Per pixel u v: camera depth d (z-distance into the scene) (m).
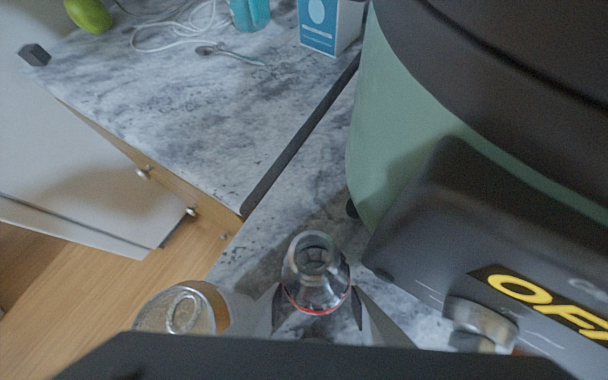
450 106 0.091
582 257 0.073
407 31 0.097
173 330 0.146
